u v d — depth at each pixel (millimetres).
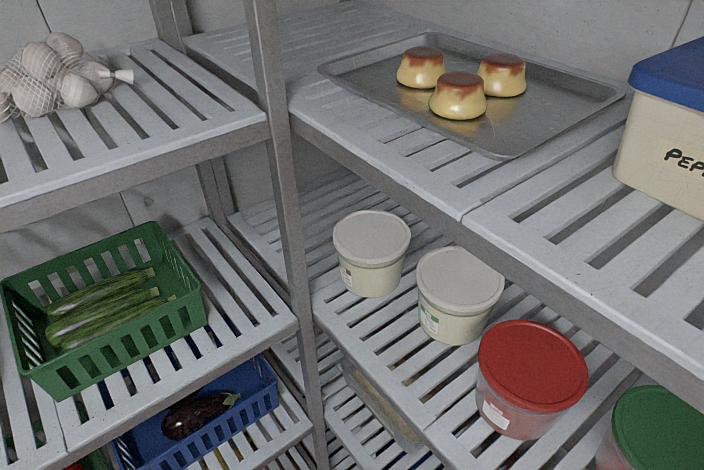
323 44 829
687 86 379
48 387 744
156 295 942
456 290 793
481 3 861
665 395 637
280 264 1028
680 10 622
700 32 615
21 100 589
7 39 781
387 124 588
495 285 801
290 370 1325
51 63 599
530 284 411
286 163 684
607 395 772
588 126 573
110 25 863
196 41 854
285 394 1268
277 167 680
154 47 845
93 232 1053
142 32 902
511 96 630
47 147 559
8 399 788
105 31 863
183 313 921
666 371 337
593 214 856
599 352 836
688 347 322
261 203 1206
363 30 897
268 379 1223
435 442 717
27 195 492
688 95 379
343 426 1195
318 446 1284
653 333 332
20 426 750
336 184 1267
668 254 397
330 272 1006
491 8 849
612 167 501
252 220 1152
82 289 915
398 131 576
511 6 815
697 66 418
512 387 651
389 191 530
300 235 786
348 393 1267
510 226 427
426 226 1120
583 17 726
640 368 354
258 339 873
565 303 387
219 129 591
